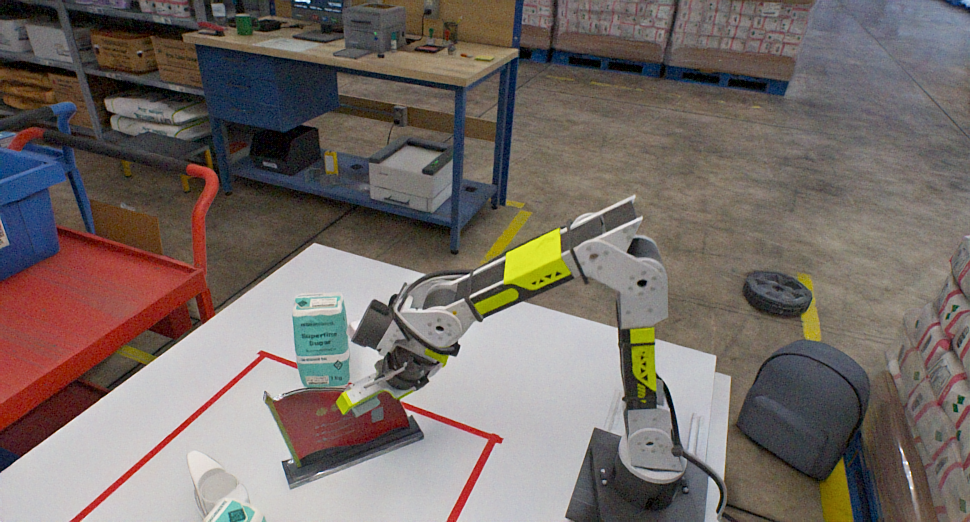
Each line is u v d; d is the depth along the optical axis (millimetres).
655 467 809
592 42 6523
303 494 883
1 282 1277
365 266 1432
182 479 896
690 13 6014
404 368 761
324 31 3107
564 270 657
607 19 6367
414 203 3091
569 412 1050
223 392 1054
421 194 3050
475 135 3412
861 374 1799
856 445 1928
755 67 6000
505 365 1149
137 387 1056
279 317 1247
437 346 730
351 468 927
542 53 6775
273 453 945
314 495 883
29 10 4359
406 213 3101
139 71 3636
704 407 1075
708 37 6058
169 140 3619
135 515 842
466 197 3275
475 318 706
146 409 1012
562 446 983
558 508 882
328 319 985
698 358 1192
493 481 918
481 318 712
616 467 857
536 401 1069
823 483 1919
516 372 1133
